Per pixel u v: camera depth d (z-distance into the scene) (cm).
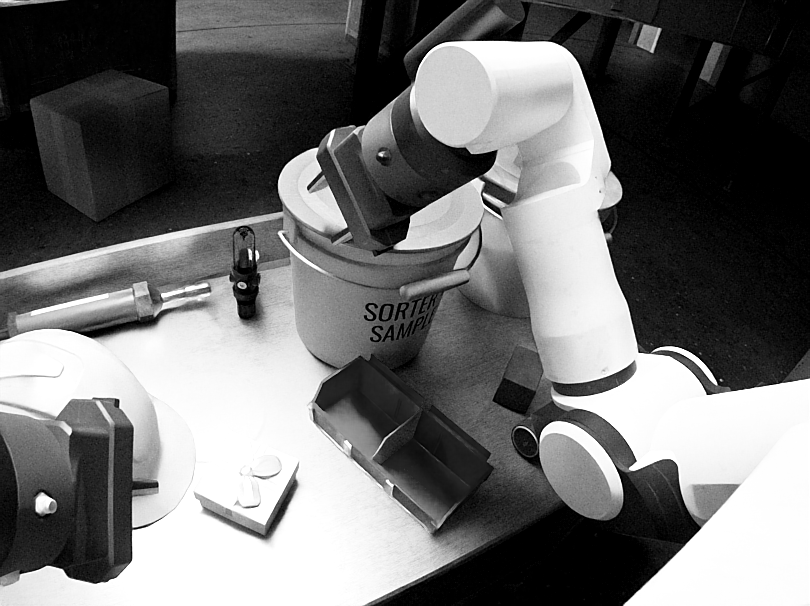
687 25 229.7
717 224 334.6
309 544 54.7
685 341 230.9
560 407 36.7
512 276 82.2
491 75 28.5
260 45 455.8
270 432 64.6
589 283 34.0
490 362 80.1
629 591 138.1
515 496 63.4
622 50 762.2
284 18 547.9
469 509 61.1
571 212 33.2
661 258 283.0
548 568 141.9
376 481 61.7
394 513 59.3
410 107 36.5
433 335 82.4
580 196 33.3
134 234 222.9
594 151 35.2
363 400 70.6
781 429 22.5
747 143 360.7
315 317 69.2
